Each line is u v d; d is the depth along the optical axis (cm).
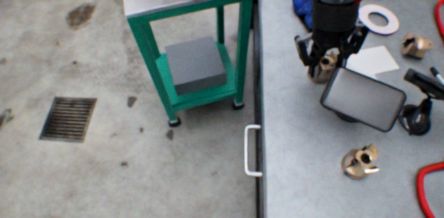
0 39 189.8
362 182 44.1
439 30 61.9
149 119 151.9
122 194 130.6
